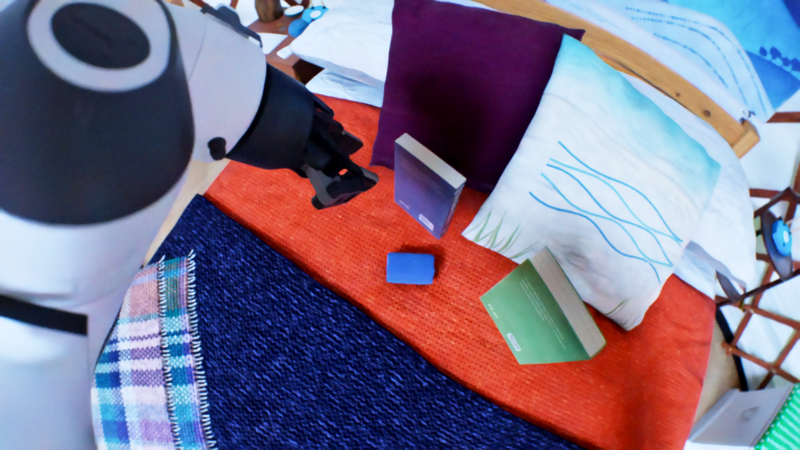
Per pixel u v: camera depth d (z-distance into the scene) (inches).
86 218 2.02
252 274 24.01
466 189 26.37
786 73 9.69
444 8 19.18
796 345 16.21
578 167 16.77
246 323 22.44
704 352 17.26
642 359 18.70
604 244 17.26
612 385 18.44
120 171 2.24
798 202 12.36
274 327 22.22
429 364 20.25
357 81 34.04
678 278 20.83
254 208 27.30
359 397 19.75
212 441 18.31
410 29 20.69
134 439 17.82
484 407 18.56
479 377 19.90
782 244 15.62
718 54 16.81
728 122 19.86
